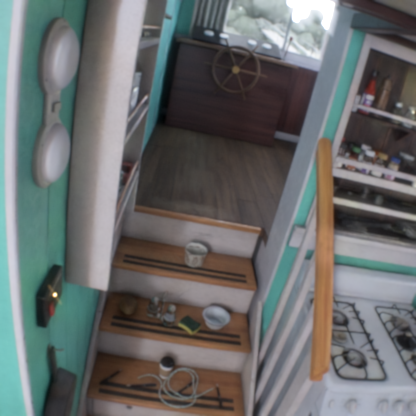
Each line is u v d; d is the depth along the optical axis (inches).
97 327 63.29
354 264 66.50
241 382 69.20
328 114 54.56
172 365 64.63
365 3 30.12
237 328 71.61
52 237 30.86
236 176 101.94
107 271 37.05
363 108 55.17
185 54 122.81
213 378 68.60
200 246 75.72
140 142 49.28
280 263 66.09
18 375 27.90
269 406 57.62
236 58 123.52
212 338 67.84
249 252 80.34
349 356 50.71
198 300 74.35
